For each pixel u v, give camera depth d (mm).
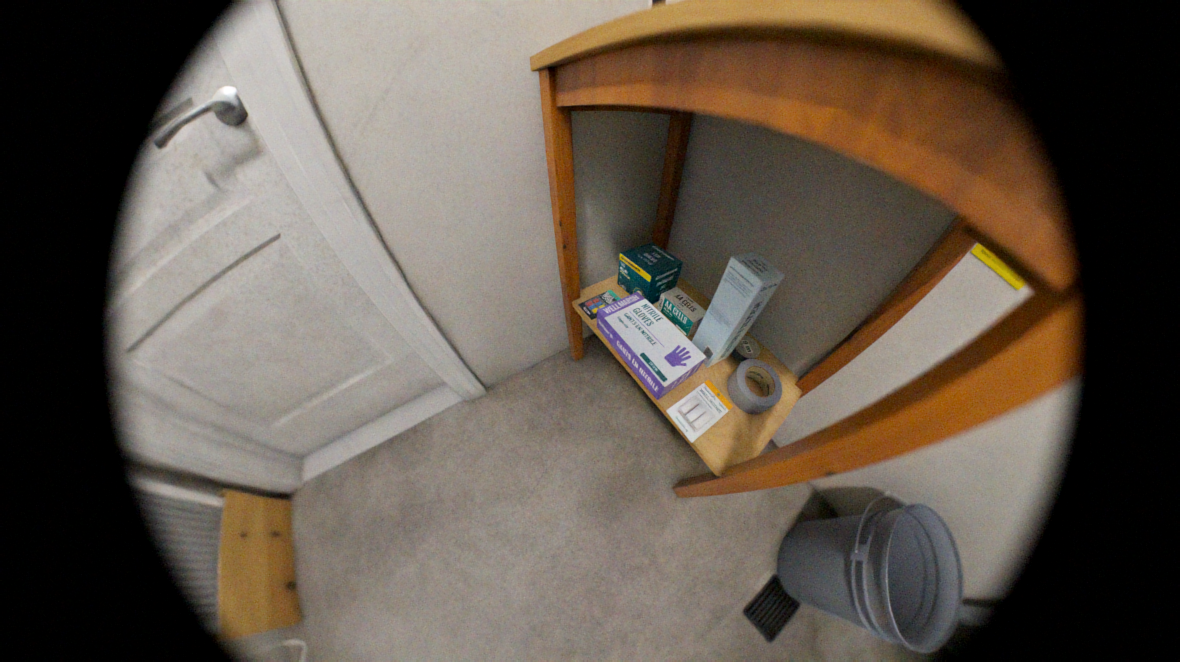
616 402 809
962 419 61
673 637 350
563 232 499
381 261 352
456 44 203
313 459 570
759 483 275
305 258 315
